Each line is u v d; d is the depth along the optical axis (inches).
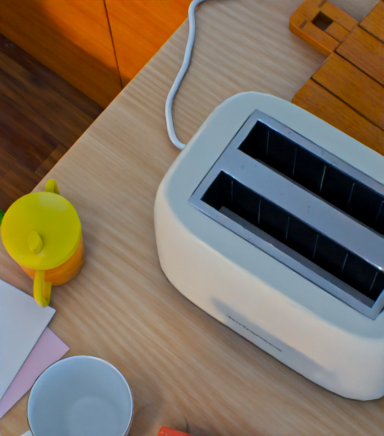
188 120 47.30
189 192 38.19
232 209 40.94
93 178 46.59
